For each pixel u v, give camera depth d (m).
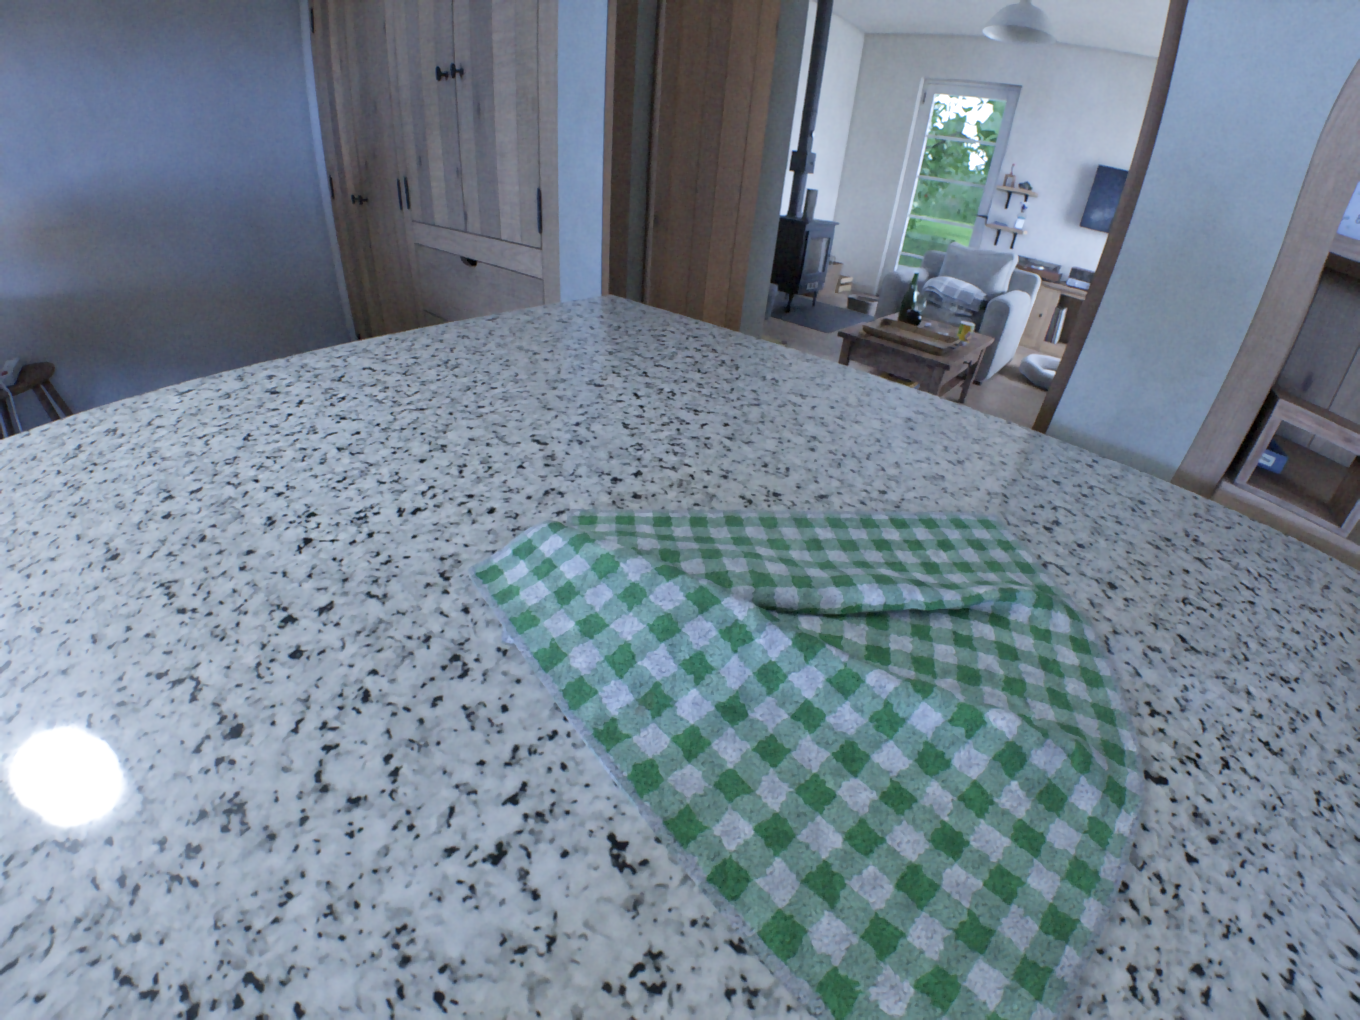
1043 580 0.355
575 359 0.666
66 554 0.291
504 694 0.253
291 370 0.579
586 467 0.443
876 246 5.615
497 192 1.337
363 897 0.170
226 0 1.620
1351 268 0.486
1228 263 0.478
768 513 0.400
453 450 0.450
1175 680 0.283
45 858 0.148
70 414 1.742
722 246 1.419
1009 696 0.268
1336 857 0.177
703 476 0.446
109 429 0.435
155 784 0.187
